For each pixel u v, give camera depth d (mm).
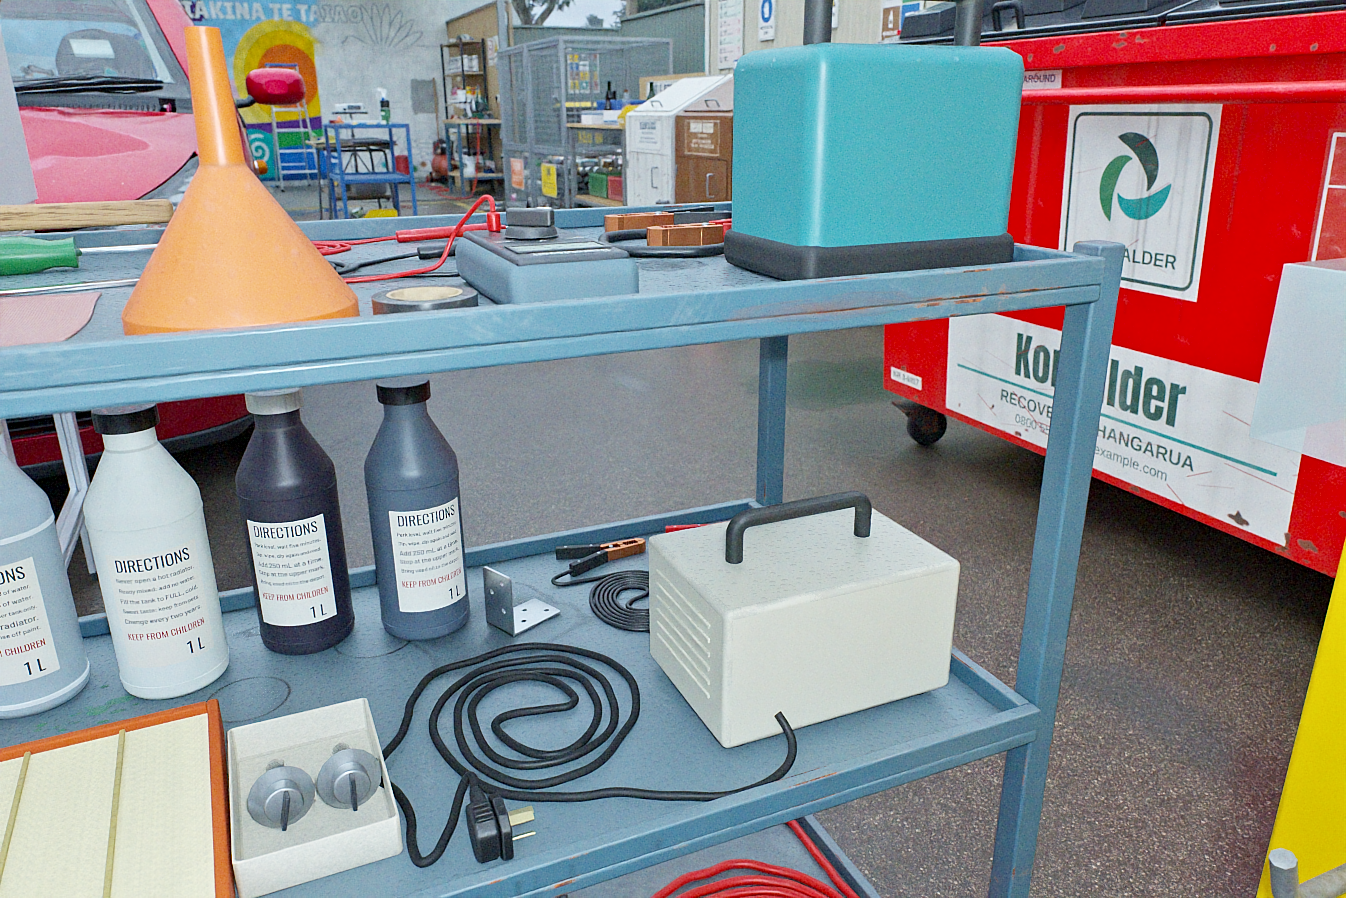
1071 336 673
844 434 3010
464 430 3068
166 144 2480
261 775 644
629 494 2550
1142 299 1966
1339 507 1675
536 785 691
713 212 925
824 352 4024
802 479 2647
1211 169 1769
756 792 662
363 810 671
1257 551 2204
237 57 12504
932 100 621
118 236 809
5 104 1722
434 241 871
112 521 744
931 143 630
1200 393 1884
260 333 440
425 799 684
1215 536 2282
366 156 13484
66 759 689
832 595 715
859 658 745
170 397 433
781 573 739
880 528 818
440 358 477
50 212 746
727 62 7670
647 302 513
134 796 653
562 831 653
